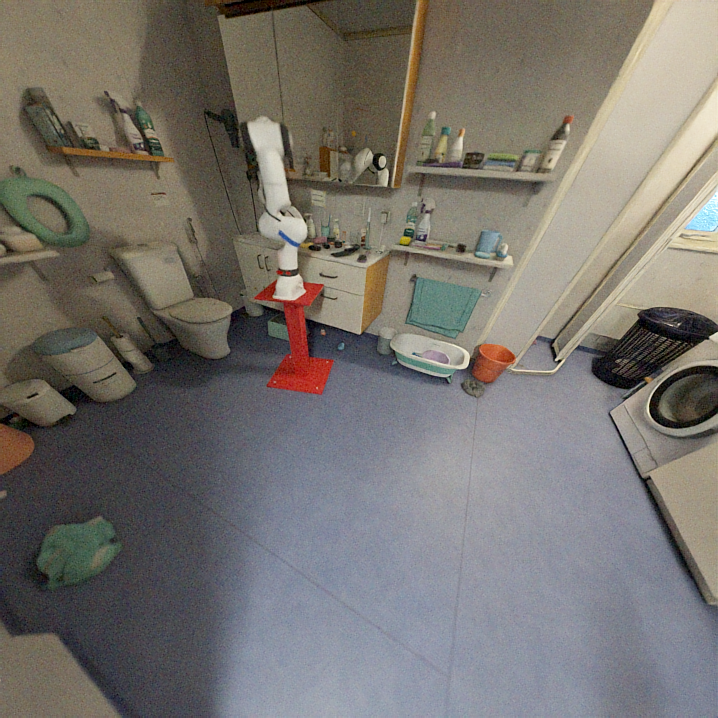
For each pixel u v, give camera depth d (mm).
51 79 1125
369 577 958
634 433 1510
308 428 1498
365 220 1728
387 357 2149
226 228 2143
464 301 1670
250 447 1371
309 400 1683
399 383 1885
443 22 1069
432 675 778
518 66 1053
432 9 1061
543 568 1017
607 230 1325
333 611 877
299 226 1141
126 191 1484
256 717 698
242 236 1815
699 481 1082
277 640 815
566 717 732
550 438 1558
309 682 752
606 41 931
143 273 1568
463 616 889
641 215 1744
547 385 1983
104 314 1595
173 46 1448
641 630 890
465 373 2039
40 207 1222
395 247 1519
